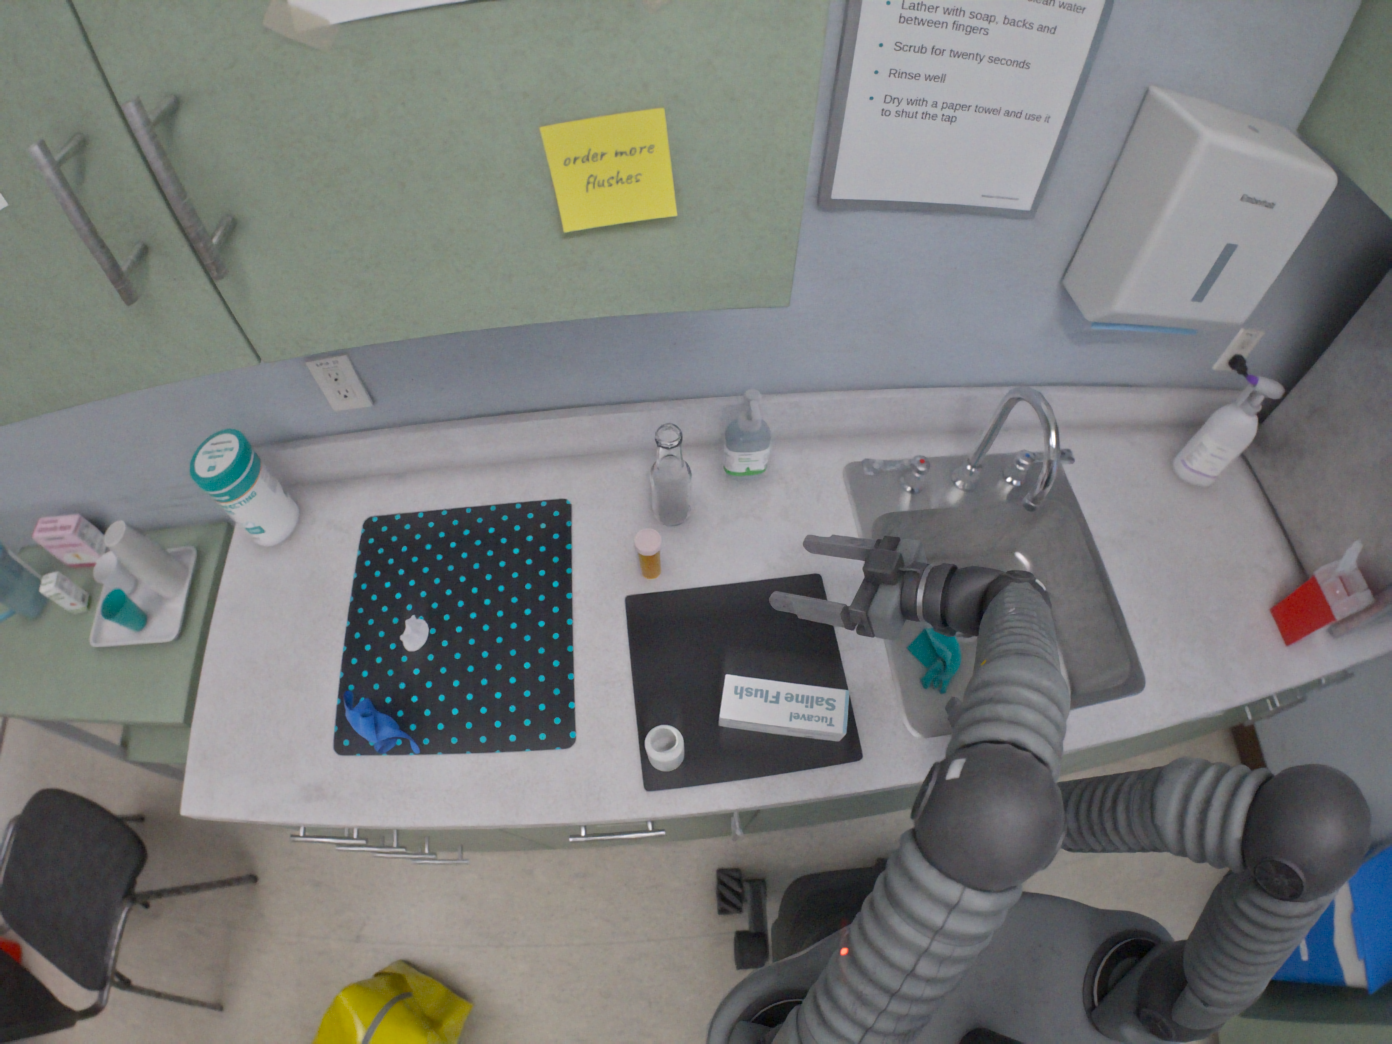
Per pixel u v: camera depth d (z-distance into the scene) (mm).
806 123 361
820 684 894
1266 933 311
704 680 895
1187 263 687
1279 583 989
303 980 1332
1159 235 651
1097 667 994
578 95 331
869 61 577
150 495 1045
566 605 950
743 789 822
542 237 415
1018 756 352
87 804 1130
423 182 363
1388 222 718
